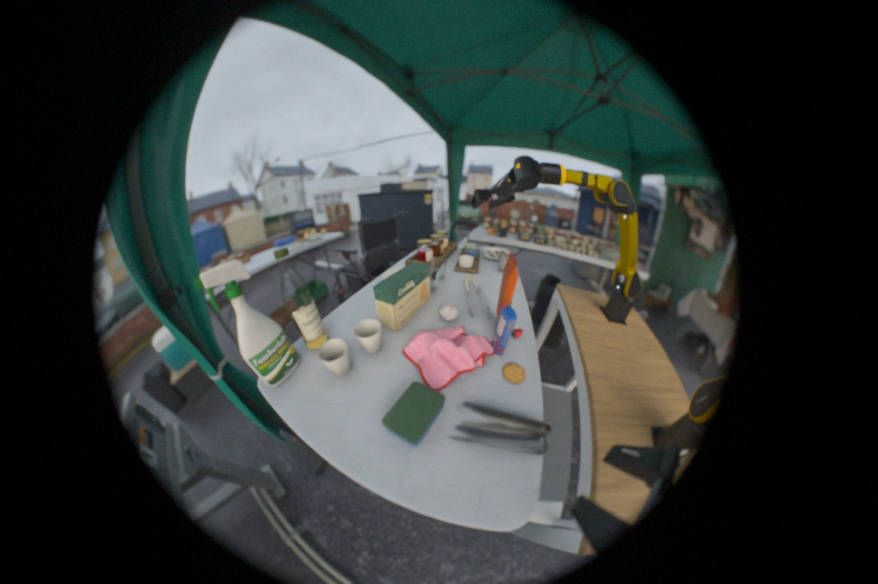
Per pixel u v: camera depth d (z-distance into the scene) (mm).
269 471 388
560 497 200
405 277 430
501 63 614
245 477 221
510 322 290
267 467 402
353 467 159
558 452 362
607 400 159
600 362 232
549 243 1185
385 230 1451
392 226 1521
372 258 1400
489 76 813
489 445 173
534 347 342
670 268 910
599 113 643
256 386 409
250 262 1249
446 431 213
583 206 3851
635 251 231
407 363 341
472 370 297
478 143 1914
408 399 240
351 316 489
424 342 365
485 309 491
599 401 165
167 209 117
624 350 231
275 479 365
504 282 344
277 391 254
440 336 362
